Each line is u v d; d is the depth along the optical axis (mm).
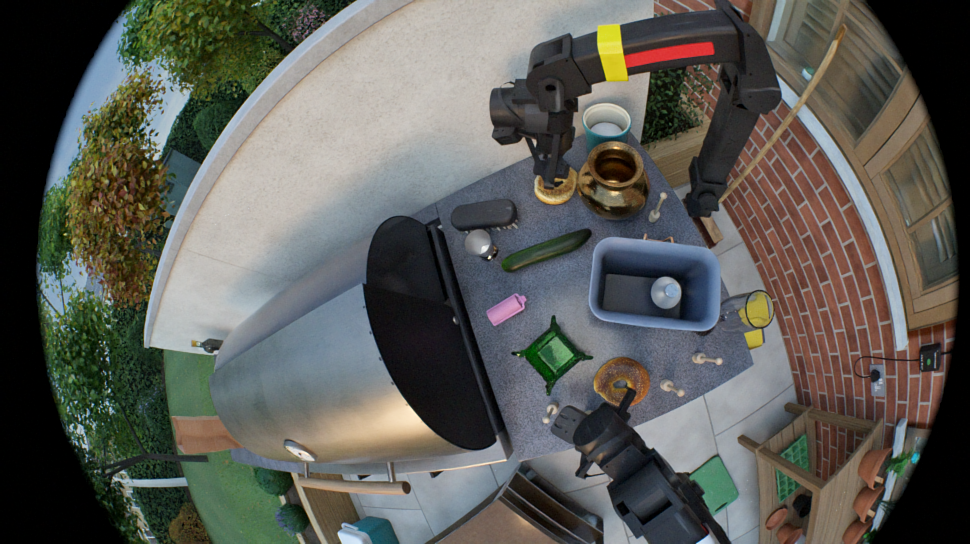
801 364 823
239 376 409
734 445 947
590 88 271
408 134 486
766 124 663
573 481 1185
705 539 124
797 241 741
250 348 440
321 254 735
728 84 214
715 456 959
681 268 425
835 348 559
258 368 386
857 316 420
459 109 471
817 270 647
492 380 561
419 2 254
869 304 349
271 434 407
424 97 421
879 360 270
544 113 331
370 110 403
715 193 395
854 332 437
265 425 399
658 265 438
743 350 412
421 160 565
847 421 363
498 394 551
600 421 288
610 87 500
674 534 151
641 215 544
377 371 315
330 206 579
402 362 348
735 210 1156
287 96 301
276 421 385
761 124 691
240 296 731
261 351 389
